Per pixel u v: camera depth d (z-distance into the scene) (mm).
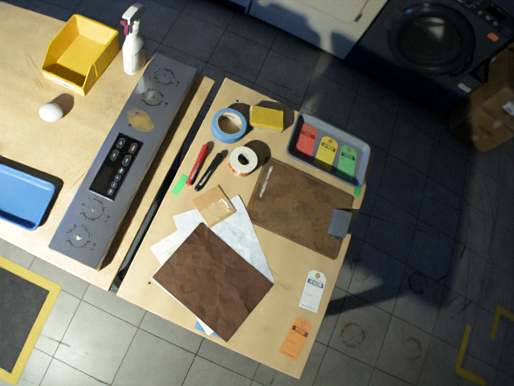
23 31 1216
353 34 2063
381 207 2110
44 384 1779
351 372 1895
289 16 2176
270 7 2178
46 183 1073
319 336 1925
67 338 1835
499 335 2001
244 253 1059
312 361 1895
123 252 1077
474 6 1444
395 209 2116
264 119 1118
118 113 1168
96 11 2262
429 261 2064
